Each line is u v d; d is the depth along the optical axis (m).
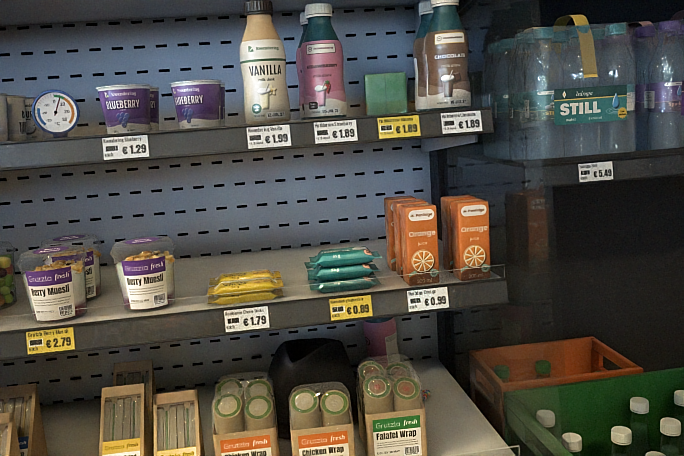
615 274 1.525
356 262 0.942
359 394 1.031
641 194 1.501
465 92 0.964
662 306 1.556
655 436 1.298
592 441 1.277
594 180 1.074
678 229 1.529
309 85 0.982
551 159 1.066
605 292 1.529
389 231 1.040
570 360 1.486
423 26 1.027
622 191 1.493
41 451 1.054
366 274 0.947
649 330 1.562
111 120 0.903
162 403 0.975
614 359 1.388
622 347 1.559
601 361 1.459
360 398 1.020
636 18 1.430
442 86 0.959
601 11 1.417
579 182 1.069
